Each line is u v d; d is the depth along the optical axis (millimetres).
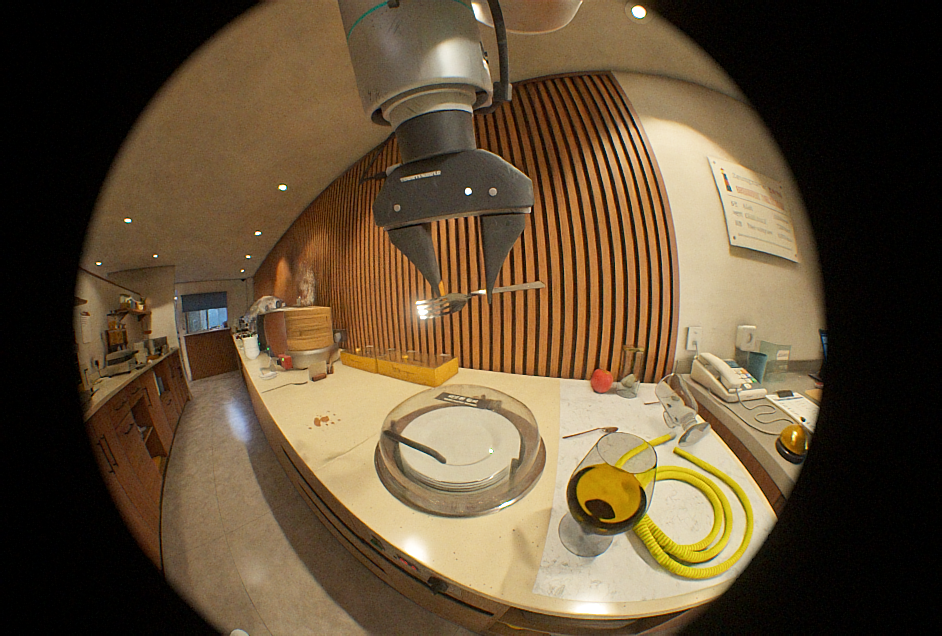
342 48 230
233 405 1735
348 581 410
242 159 575
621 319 500
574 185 510
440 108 81
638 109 271
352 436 363
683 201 306
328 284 1294
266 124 445
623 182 419
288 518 650
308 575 372
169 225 589
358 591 373
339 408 478
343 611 257
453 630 240
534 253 627
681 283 371
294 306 1006
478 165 111
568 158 493
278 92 307
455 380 680
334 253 1205
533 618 141
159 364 796
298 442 315
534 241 620
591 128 403
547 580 93
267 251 2209
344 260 1147
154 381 591
